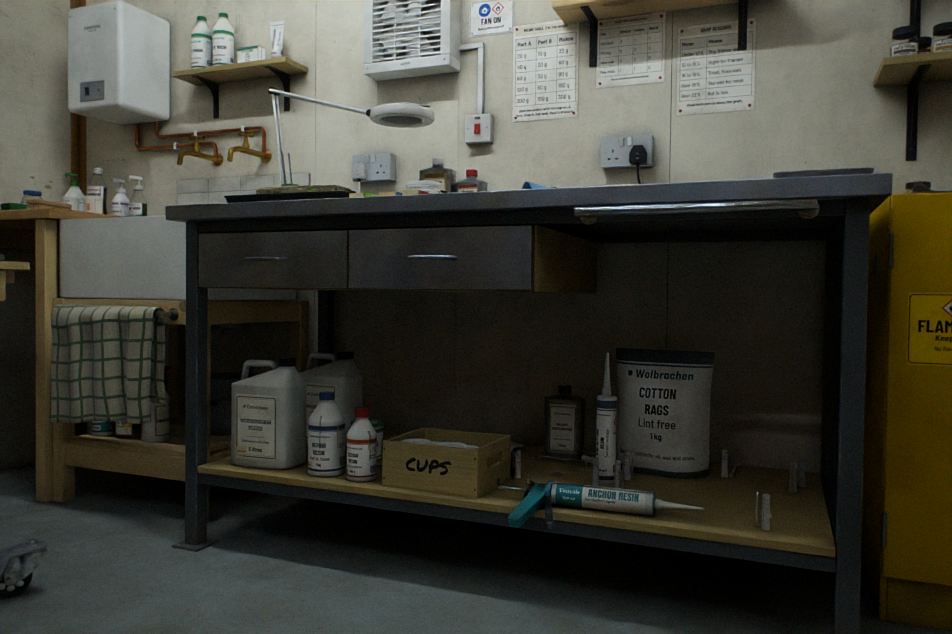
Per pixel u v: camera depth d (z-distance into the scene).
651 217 1.485
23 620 1.511
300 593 1.660
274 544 1.980
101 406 2.154
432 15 2.354
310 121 2.593
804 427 2.003
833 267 1.897
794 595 1.685
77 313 2.191
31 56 2.825
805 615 1.580
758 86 2.032
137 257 2.214
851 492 1.352
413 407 2.458
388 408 2.495
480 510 1.639
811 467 1.999
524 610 1.585
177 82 2.820
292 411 1.921
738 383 2.066
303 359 2.584
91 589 1.670
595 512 1.568
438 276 1.652
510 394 2.326
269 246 1.827
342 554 1.911
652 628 1.507
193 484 1.946
